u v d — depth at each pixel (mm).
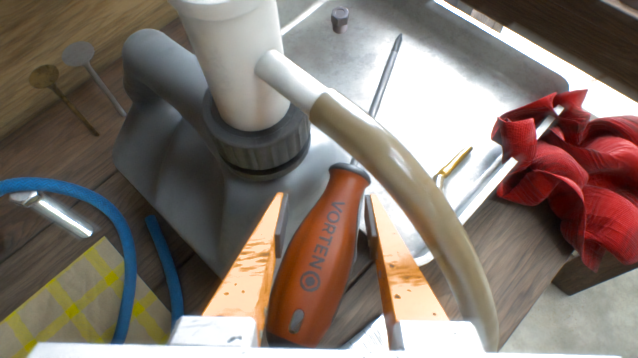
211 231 256
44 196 397
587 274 1125
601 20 615
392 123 521
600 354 1191
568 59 703
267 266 132
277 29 138
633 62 632
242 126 167
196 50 137
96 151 523
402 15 593
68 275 457
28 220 487
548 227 460
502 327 418
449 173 477
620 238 421
